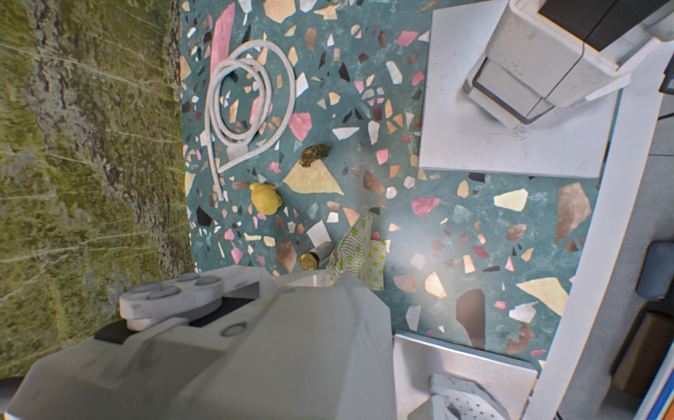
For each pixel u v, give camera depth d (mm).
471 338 204
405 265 219
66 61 194
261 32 241
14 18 158
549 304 173
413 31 180
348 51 206
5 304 174
